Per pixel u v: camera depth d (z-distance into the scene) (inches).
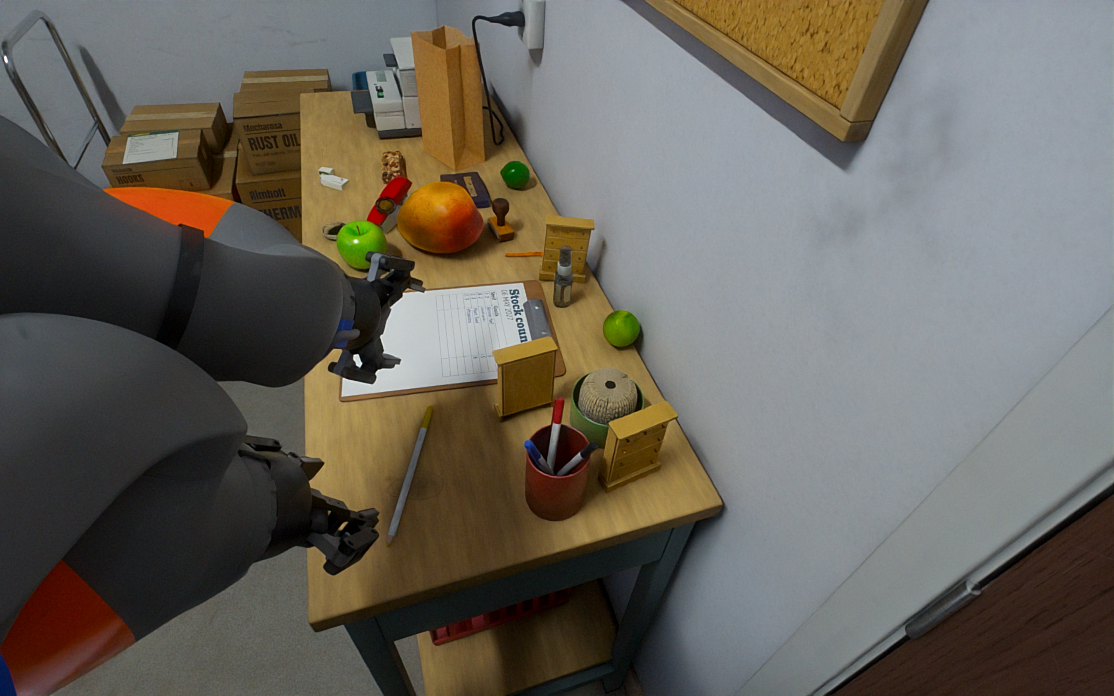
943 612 16.90
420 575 24.43
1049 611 14.24
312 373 31.99
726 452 27.95
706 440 29.71
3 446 5.93
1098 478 12.60
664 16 26.29
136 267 11.37
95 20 78.31
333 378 31.84
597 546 26.56
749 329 24.26
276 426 69.77
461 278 38.78
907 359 16.86
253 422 69.96
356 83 90.06
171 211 14.34
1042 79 12.27
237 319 13.28
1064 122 12.02
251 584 56.41
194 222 14.42
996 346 14.25
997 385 14.40
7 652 7.55
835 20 16.37
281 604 55.27
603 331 34.44
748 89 21.55
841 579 21.45
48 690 8.59
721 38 21.15
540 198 46.75
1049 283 12.84
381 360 25.78
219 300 12.81
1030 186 12.86
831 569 21.90
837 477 20.66
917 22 14.64
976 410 15.06
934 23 14.30
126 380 7.98
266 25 84.80
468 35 69.71
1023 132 12.80
